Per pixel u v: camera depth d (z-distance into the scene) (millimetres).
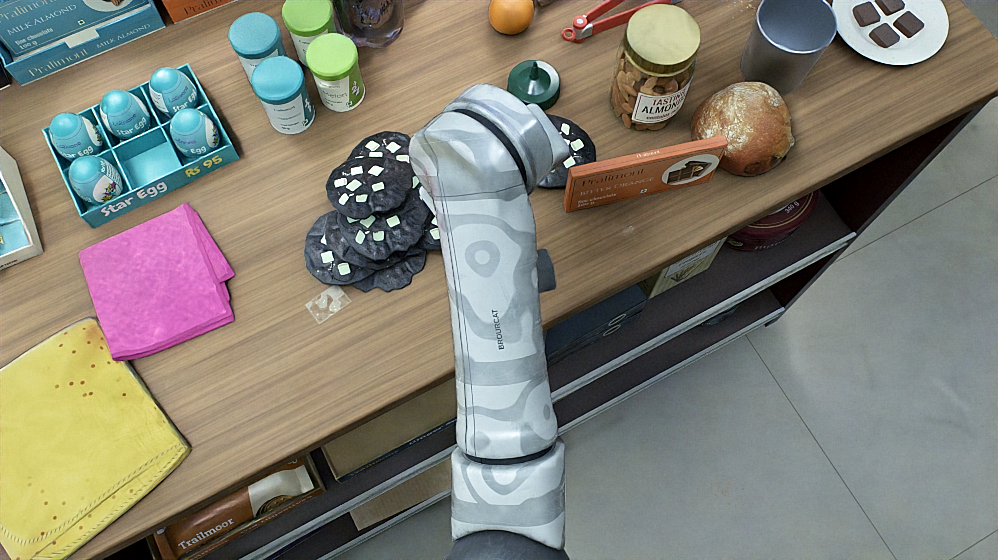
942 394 1735
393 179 865
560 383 1256
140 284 847
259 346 834
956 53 958
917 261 1841
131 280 848
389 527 1554
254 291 854
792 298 1623
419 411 1238
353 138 918
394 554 1621
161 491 783
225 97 937
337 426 805
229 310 840
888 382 1744
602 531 1637
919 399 1731
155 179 866
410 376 823
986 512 1650
